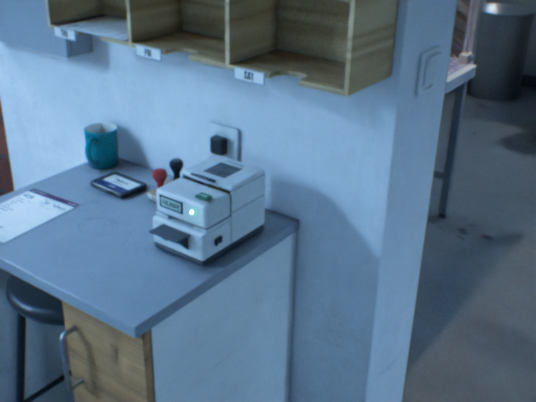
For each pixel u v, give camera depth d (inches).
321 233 60.71
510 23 179.08
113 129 70.68
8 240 57.28
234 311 57.40
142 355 49.61
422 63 52.70
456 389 87.52
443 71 57.18
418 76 53.23
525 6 188.16
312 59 53.59
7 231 58.60
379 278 58.85
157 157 69.65
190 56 53.93
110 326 50.71
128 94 68.89
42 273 53.09
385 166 54.53
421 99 55.20
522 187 140.24
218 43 57.40
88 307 49.92
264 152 61.26
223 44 57.14
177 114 65.89
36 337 71.88
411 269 64.49
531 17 180.40
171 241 52.61
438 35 54.32
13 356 70.12
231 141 62.57
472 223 126.39
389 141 53.53
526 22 179.96
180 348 52.72
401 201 57.88
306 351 66.96
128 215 61.58
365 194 56.56
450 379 89.15
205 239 53.10
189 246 53.91
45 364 73.99
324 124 56.50
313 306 64.33
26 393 72.98
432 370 90.63
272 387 66.82
